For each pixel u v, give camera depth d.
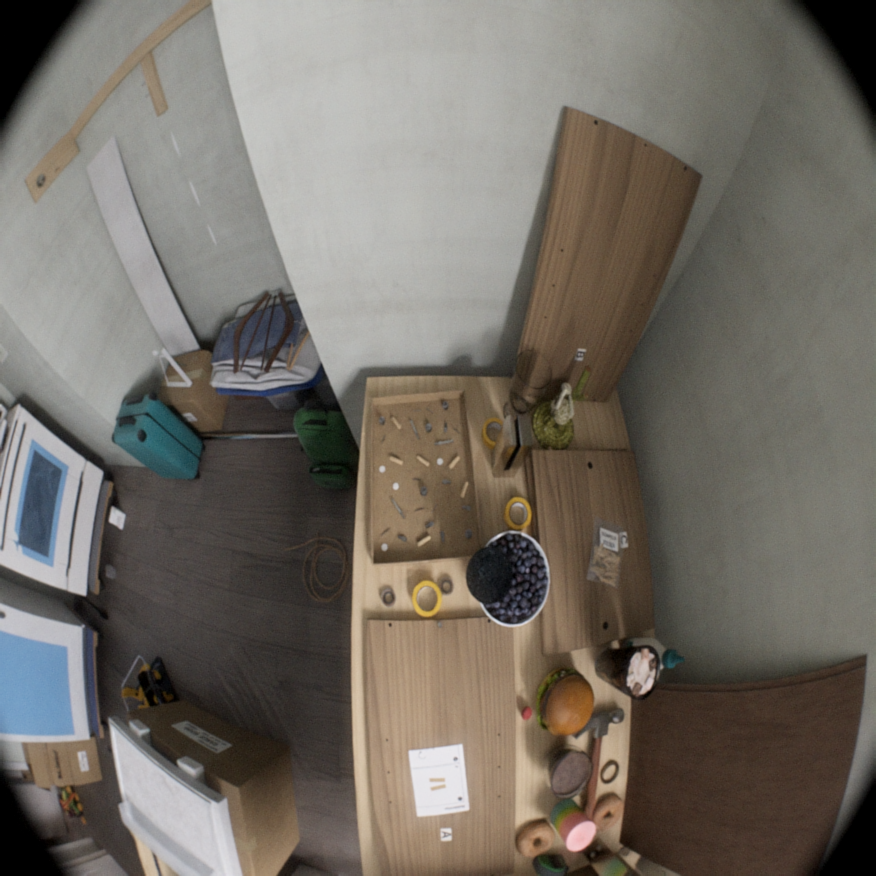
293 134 0.306
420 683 0.499
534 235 0.481
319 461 1.267
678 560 0.525
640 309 0.519
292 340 1.236
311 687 1.077
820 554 0.157
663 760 0.337
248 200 0.941
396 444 0.681
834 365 0.135
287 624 1.170
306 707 1.041
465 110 0.308
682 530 0.521
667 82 0.193
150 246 0.842
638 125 0.271
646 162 0.304
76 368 0.625
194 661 1.034
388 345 0.730
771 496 0.278
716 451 0.425
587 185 0.358
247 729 0.956
